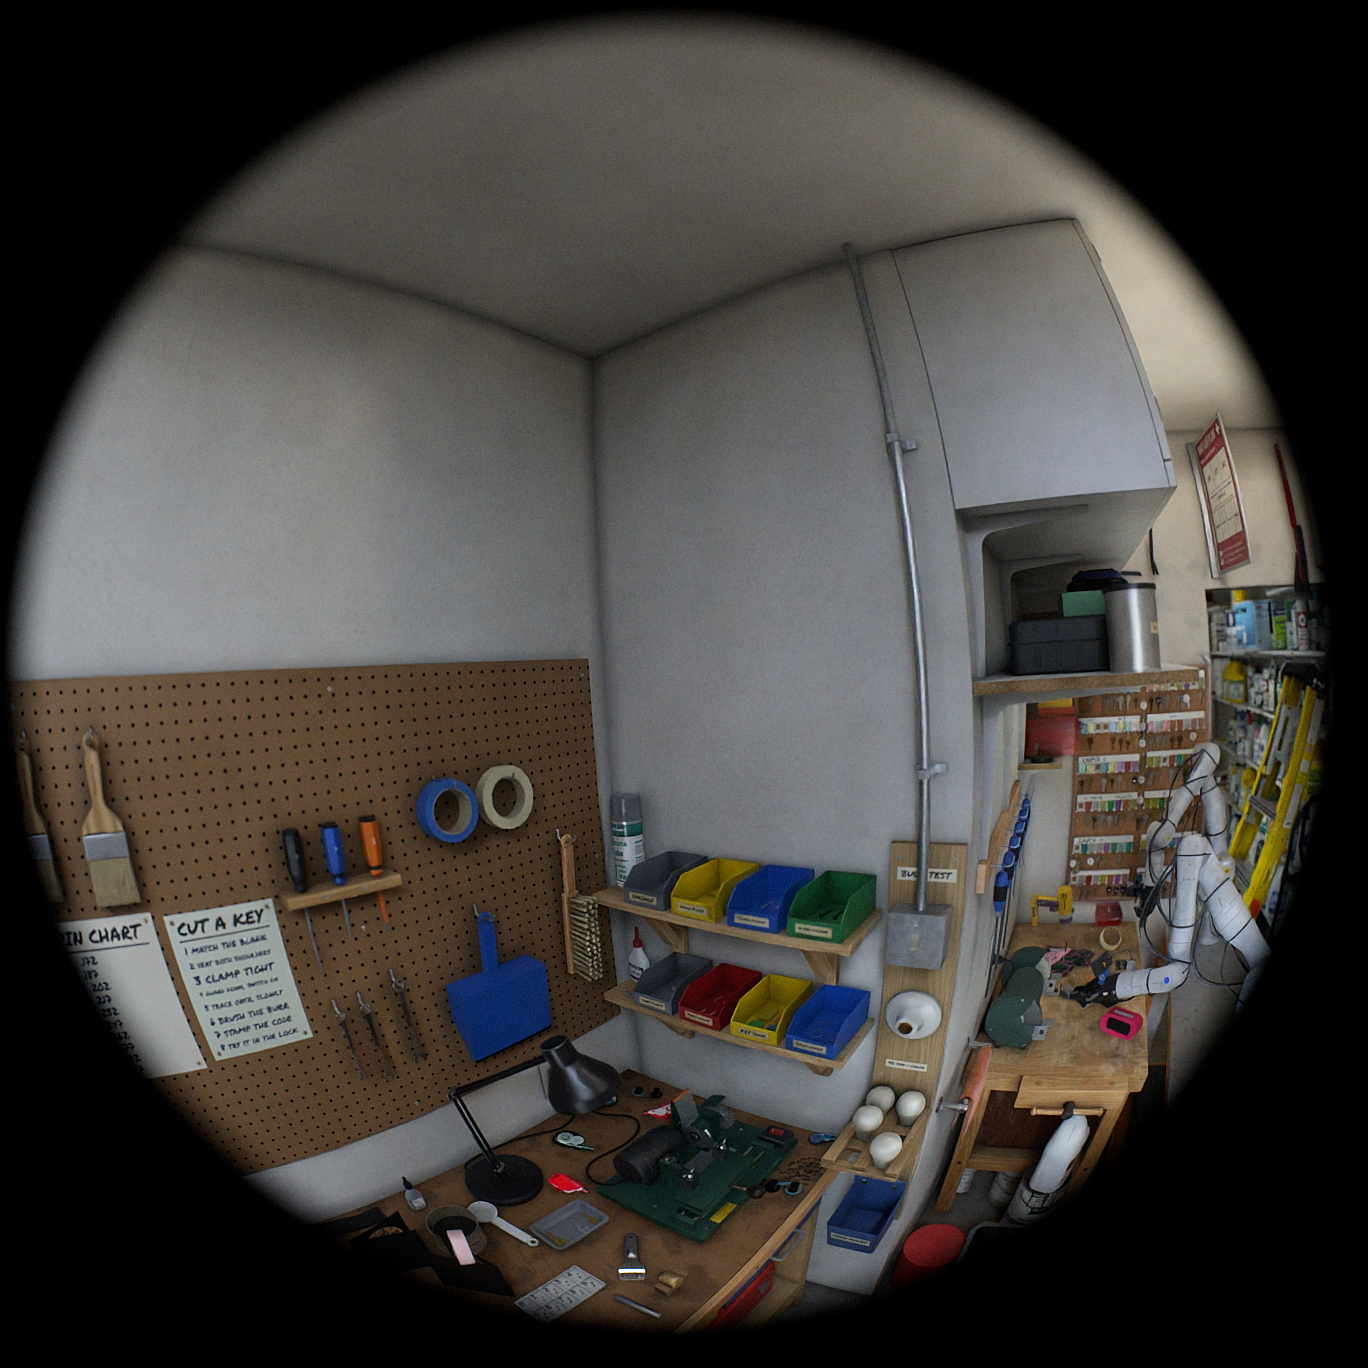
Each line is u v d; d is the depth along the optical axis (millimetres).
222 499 703
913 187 697
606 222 838
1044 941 1764
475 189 690
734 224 859
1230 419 1255
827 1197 1016
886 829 987
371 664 929
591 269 986
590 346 1308
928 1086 885
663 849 1295
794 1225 721
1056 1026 1225
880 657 990
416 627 1004
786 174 709
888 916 908
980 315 817
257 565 761
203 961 597
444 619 1052
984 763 983
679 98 533
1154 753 1656
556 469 1287
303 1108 655
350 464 892
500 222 794
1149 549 1624
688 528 1226
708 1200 749
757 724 1144
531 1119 1067
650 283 1055
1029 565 1367
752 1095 1159
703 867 1159
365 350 894
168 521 628
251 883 695
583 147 631
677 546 1244
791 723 1100
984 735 983
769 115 566
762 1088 1143
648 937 1334
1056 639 901
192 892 610
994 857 1053
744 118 576
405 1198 737
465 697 1057
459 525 1082
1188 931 881
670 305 1147
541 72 452
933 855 916
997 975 1581
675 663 1258
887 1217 877
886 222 814
